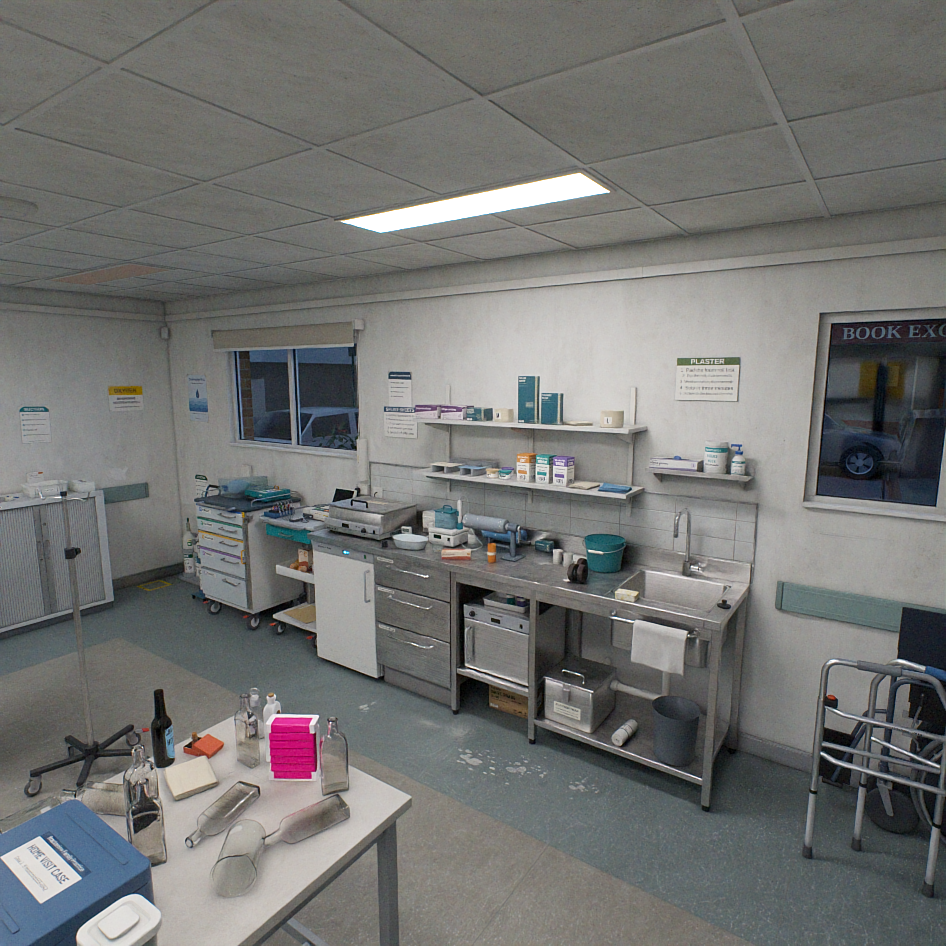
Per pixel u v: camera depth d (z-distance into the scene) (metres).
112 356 5.349
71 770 3.003
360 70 1.396
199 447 5.662
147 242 3.190
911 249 2.490
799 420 2.825
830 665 2.323
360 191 2.308
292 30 1.235
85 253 3.479
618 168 2.052
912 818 2.543
